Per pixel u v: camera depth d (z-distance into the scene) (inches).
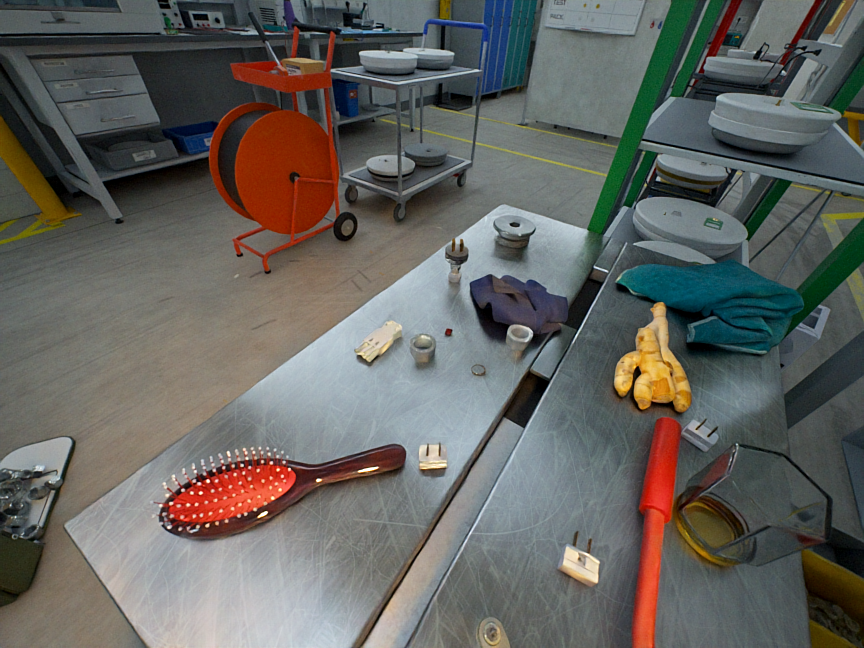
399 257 81.29
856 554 31.71
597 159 146.37
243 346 58.22
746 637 11.04
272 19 108.63
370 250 82.79
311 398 16.59
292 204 72.67
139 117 81.01
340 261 78.60
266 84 60.61
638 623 10.32
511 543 12.59
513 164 135.15
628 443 15.84
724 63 67.09
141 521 12.40
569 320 23.91
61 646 30.99
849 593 28.38
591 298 25.92
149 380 52.16
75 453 43.55
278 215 71.13
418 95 194.39
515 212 33.21
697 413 17.29
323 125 121.38
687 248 39.45
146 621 10.47
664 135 29.09
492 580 11.74
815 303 25.96
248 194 64.34
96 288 66.81
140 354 55.68
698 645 10.82
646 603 10.65
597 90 157.94
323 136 71.75
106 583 11.08
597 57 151.64
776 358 20.54
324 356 18.56
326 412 16.08
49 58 66.83
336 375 17.68
